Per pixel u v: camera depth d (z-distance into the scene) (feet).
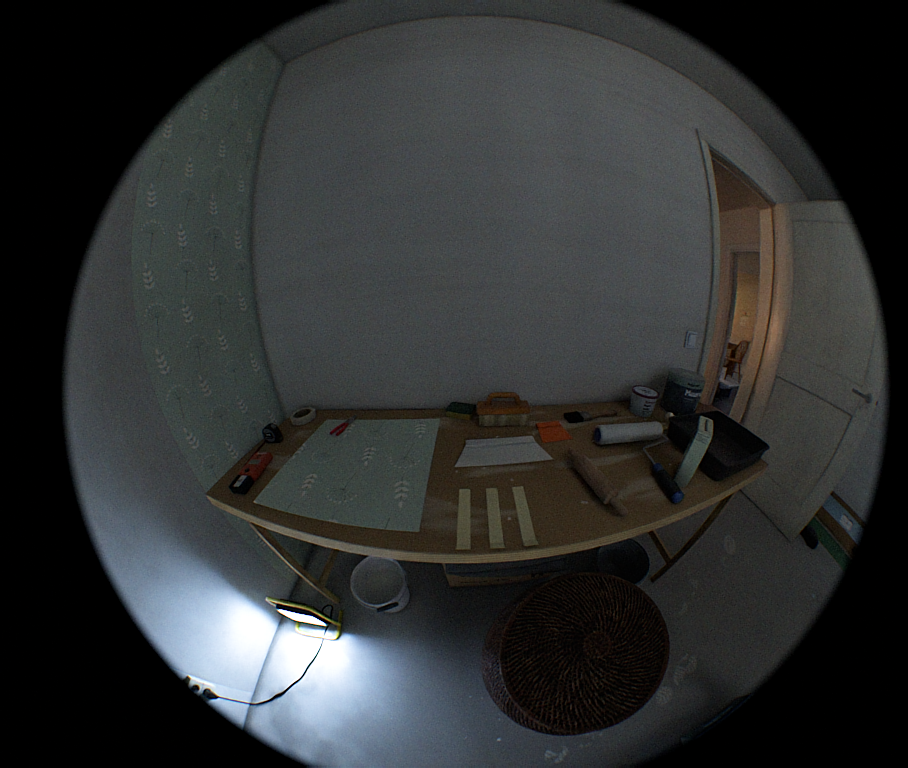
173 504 0.812
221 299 1.576
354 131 1.428
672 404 2.315
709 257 1.999
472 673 1.415
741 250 4.126
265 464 1.587
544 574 2.627
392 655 1.555
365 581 2.304
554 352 2.605
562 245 2.122
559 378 2.734
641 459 1.700
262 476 1.482
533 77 1.127
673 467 1.523
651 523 1.117
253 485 1.357
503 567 1.946
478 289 2.320
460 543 1.158
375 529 1.215
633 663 0.625
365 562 2.372
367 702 0.856
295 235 1.918
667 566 1.974
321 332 2.431
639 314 2.407
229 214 1.302
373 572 2.462
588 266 2.205
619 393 2.836
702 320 2.392
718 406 7.029
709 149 1.193
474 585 2.634
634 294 2.310
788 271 1.518
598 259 2.167
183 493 0.973
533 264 2.214
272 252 1.957
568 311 2.415
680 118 1.045
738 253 4.375
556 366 2.673
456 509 1.407
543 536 1.173
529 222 2.028
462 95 1.304
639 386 2.538
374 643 1.668
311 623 1.675
